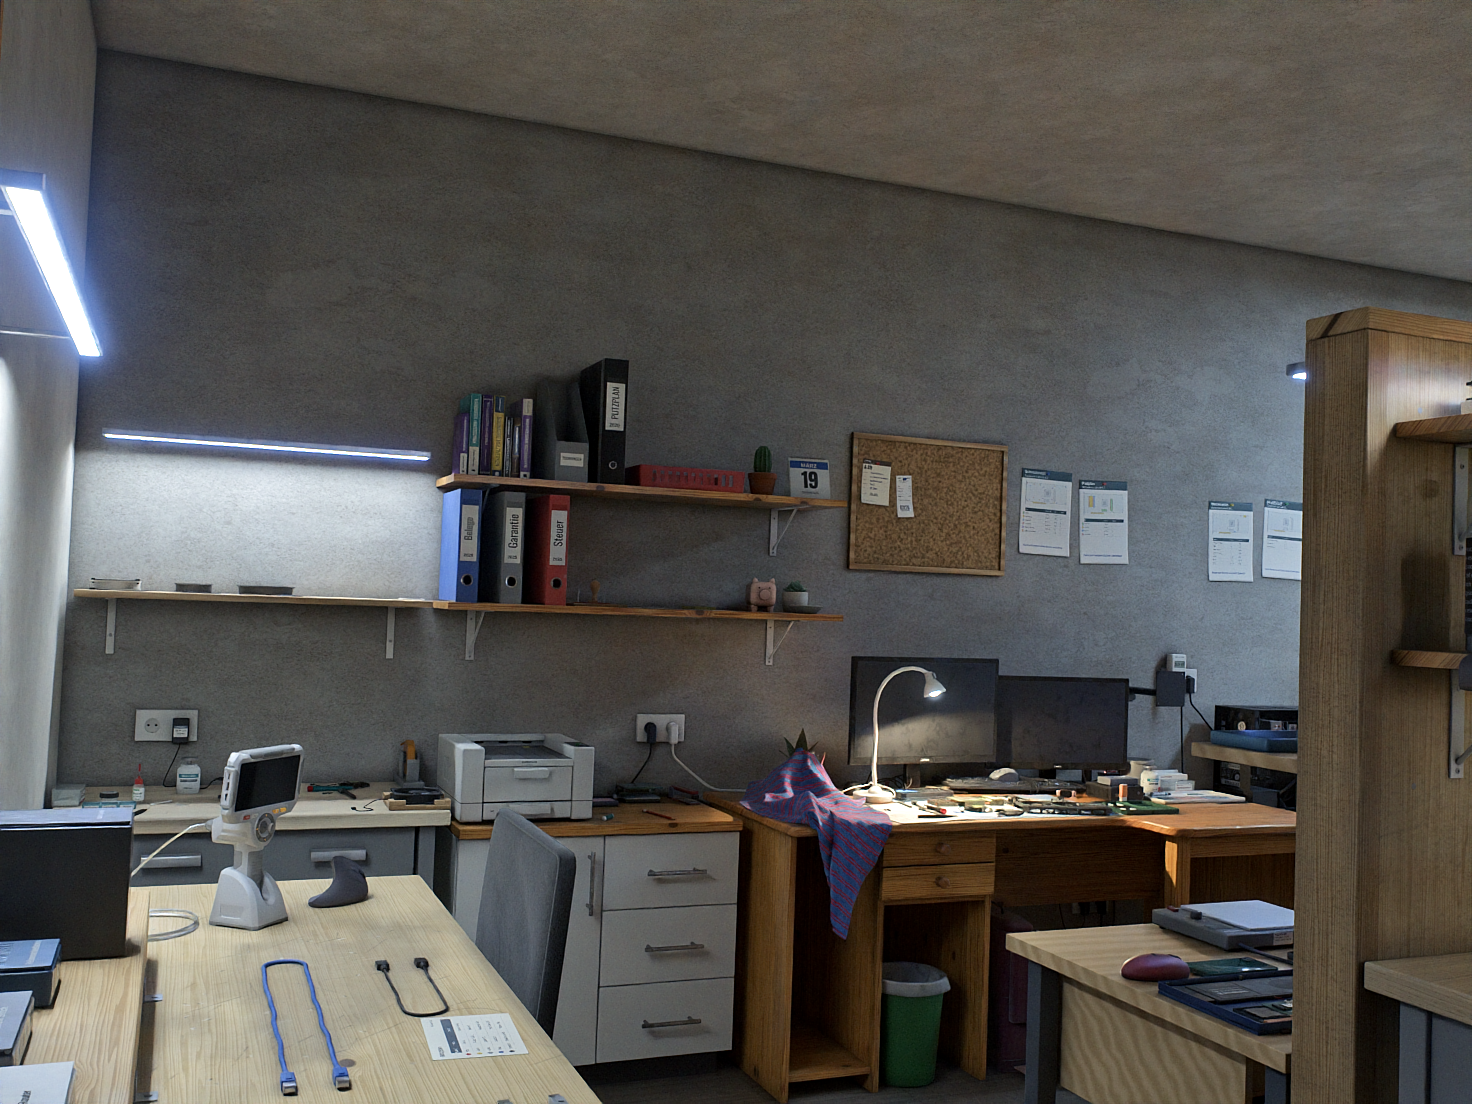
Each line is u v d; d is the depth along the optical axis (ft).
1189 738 16.216
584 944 11.787
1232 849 12.858
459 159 13.030
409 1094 4.484
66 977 4.659
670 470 12.840
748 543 14.089
